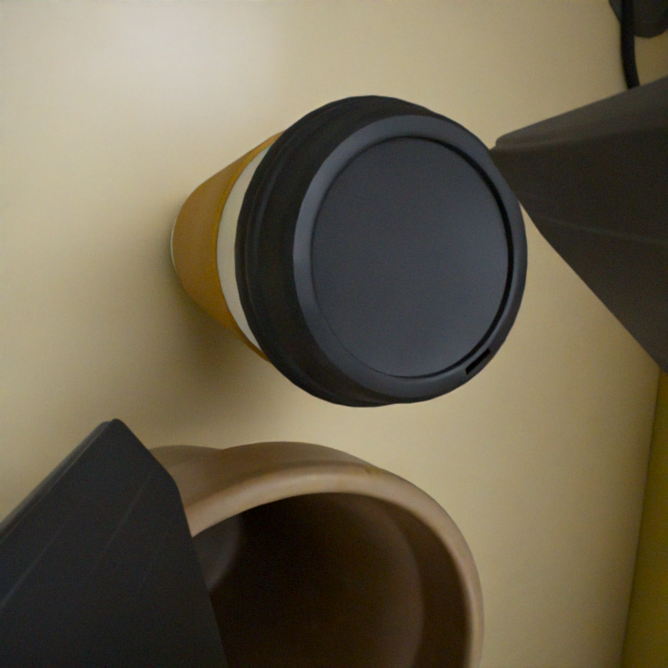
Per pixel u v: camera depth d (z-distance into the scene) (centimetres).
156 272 20.1
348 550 18.3
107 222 19.2
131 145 19.2
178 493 7.6
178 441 21.3
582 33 28.3
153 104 19.4
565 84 28.2
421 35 23.9
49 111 17.9
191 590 6.7
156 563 6.5
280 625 20.0
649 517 35.7
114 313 19.6
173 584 6.5
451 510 28.1
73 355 19.2
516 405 29.3
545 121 5.4
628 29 29.1
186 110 19.9
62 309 18.9
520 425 29.6
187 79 19.8
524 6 26.3
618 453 33.9
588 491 33.0
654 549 35.5
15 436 18.7
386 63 23.3
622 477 34.4
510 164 6.0
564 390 30.9
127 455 7.2
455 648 16.0
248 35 20.6
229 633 20.5
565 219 5.5
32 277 18.3
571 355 30.8
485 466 28.8
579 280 30.4
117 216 19.3
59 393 19.1
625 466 34.4
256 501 11.9
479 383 27.9
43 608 5.0
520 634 31.9
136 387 20.3
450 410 27.3
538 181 5.5
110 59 18.6
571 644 34.3
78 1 17.9
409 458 26.5
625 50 29.4
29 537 5.3
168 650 5.9
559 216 5.6
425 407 26.5
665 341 5.1
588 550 33.8
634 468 34.9
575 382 31.2
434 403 26.7
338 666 18.2
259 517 21.5
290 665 18.9
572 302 30.3
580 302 30.6
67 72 18.0
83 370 19.4
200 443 21.7
